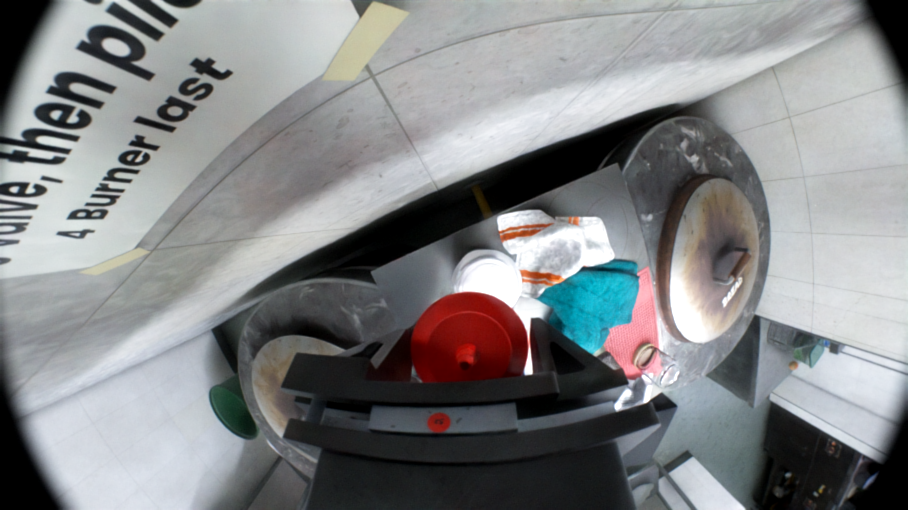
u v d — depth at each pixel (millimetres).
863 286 309
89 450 426
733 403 1631
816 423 1061
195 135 63
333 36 63
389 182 334
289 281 1115
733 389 915
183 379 973
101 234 61
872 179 253
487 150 402
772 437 1599
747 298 506
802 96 335
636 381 552
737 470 1794
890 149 209
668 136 499
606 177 505
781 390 1458
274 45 53
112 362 350
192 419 903
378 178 291
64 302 79
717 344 562
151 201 72
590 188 508
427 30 87
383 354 94
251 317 531
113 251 75
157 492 556
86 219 50
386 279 520
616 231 517
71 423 412
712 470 1752
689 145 501
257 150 107
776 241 555
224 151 89
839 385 1032
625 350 542
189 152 67
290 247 400
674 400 1576
